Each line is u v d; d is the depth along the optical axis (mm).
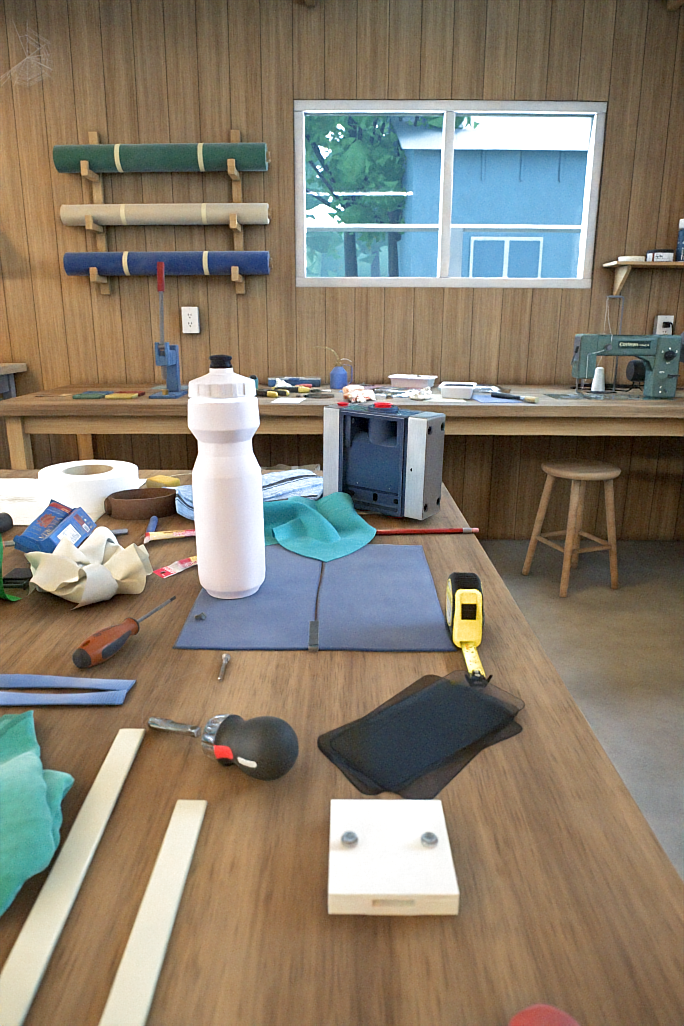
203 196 3028
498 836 388
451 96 2904
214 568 701
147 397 2650
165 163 2873
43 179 3014
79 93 2914
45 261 3112
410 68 2875
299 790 427
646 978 300
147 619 673
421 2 2804
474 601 604
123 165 2881
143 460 3371
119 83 2902
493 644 622
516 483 3382
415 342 3197
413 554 858
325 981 300
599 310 3146
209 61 2876
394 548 880
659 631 2430
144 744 473
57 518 882
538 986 297
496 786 430
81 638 631
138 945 313
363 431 1028
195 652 606
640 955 312
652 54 2846
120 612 688
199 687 547
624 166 2972
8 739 458
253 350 3216
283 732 424
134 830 392
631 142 2944
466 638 607
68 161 2868
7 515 954
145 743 474
